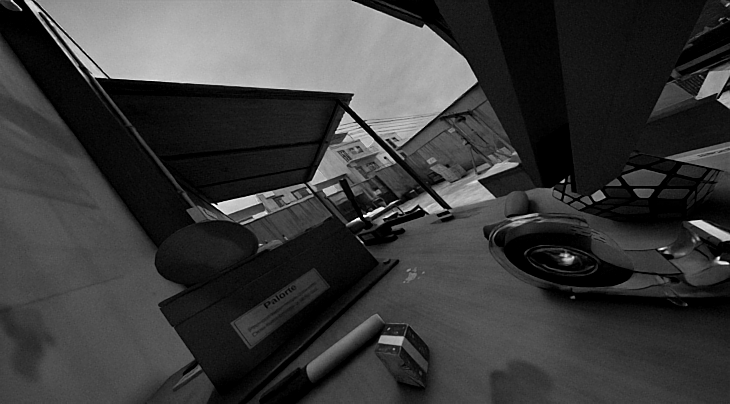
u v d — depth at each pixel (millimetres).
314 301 273
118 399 277
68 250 375
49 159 514
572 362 90
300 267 289
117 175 723
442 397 103
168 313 212
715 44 3054
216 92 1342
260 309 245
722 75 736
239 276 254
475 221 321
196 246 254
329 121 2213
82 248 405
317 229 330
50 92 773
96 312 337
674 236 123
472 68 53
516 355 105
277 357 215
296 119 2020
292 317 254
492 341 118
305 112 1955
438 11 5167
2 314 239
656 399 69
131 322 381
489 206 356
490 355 111
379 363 145
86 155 699
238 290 246
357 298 264
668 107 943
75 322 299
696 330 80
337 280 300
